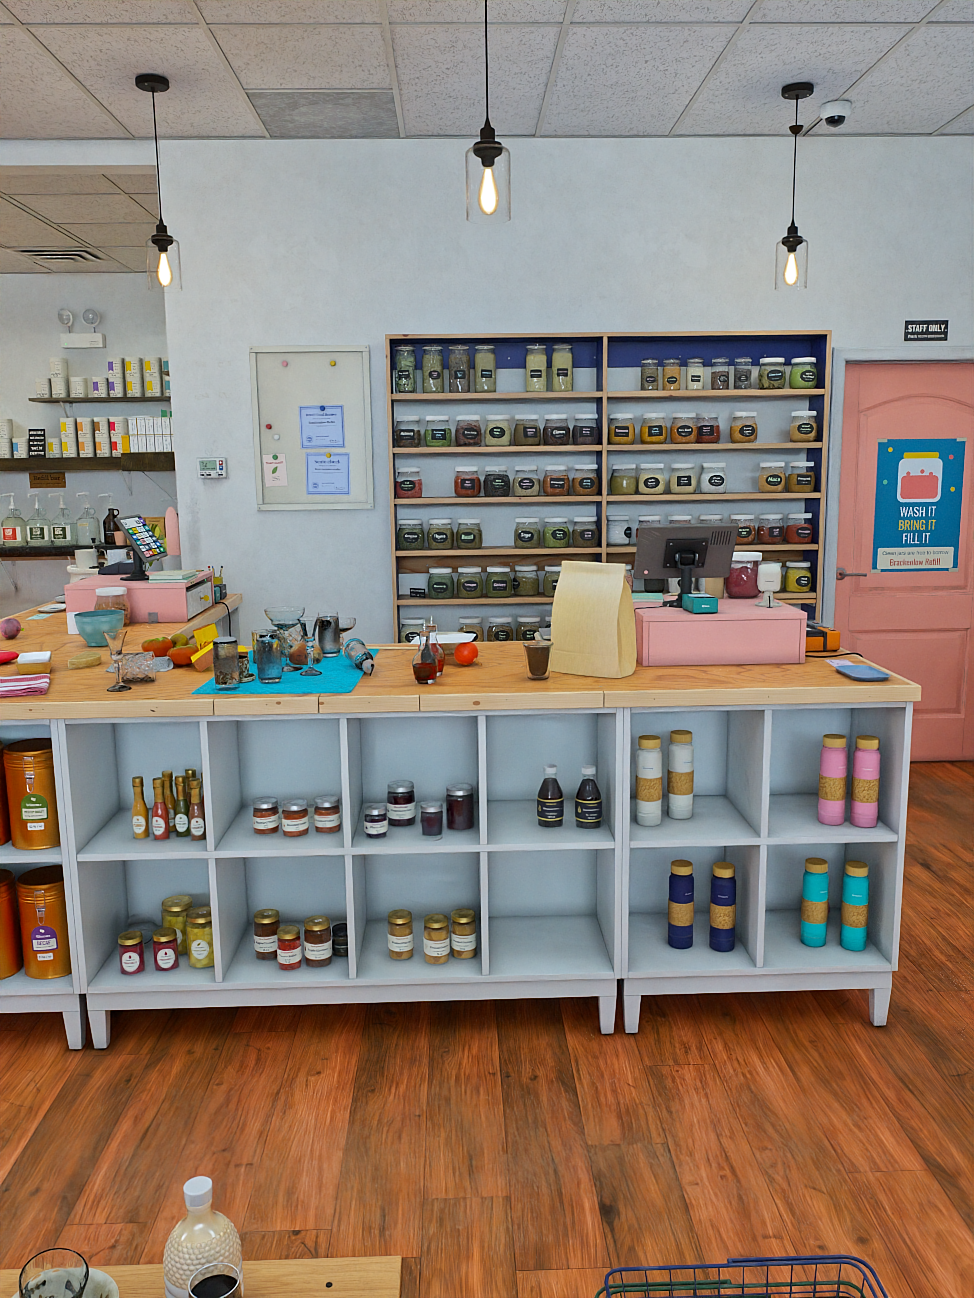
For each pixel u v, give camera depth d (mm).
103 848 2856
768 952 3022
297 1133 2555
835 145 4909
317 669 3098
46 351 7747
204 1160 2461
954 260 5015
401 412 5056
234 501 5103
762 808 2852
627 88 4243
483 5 3456
